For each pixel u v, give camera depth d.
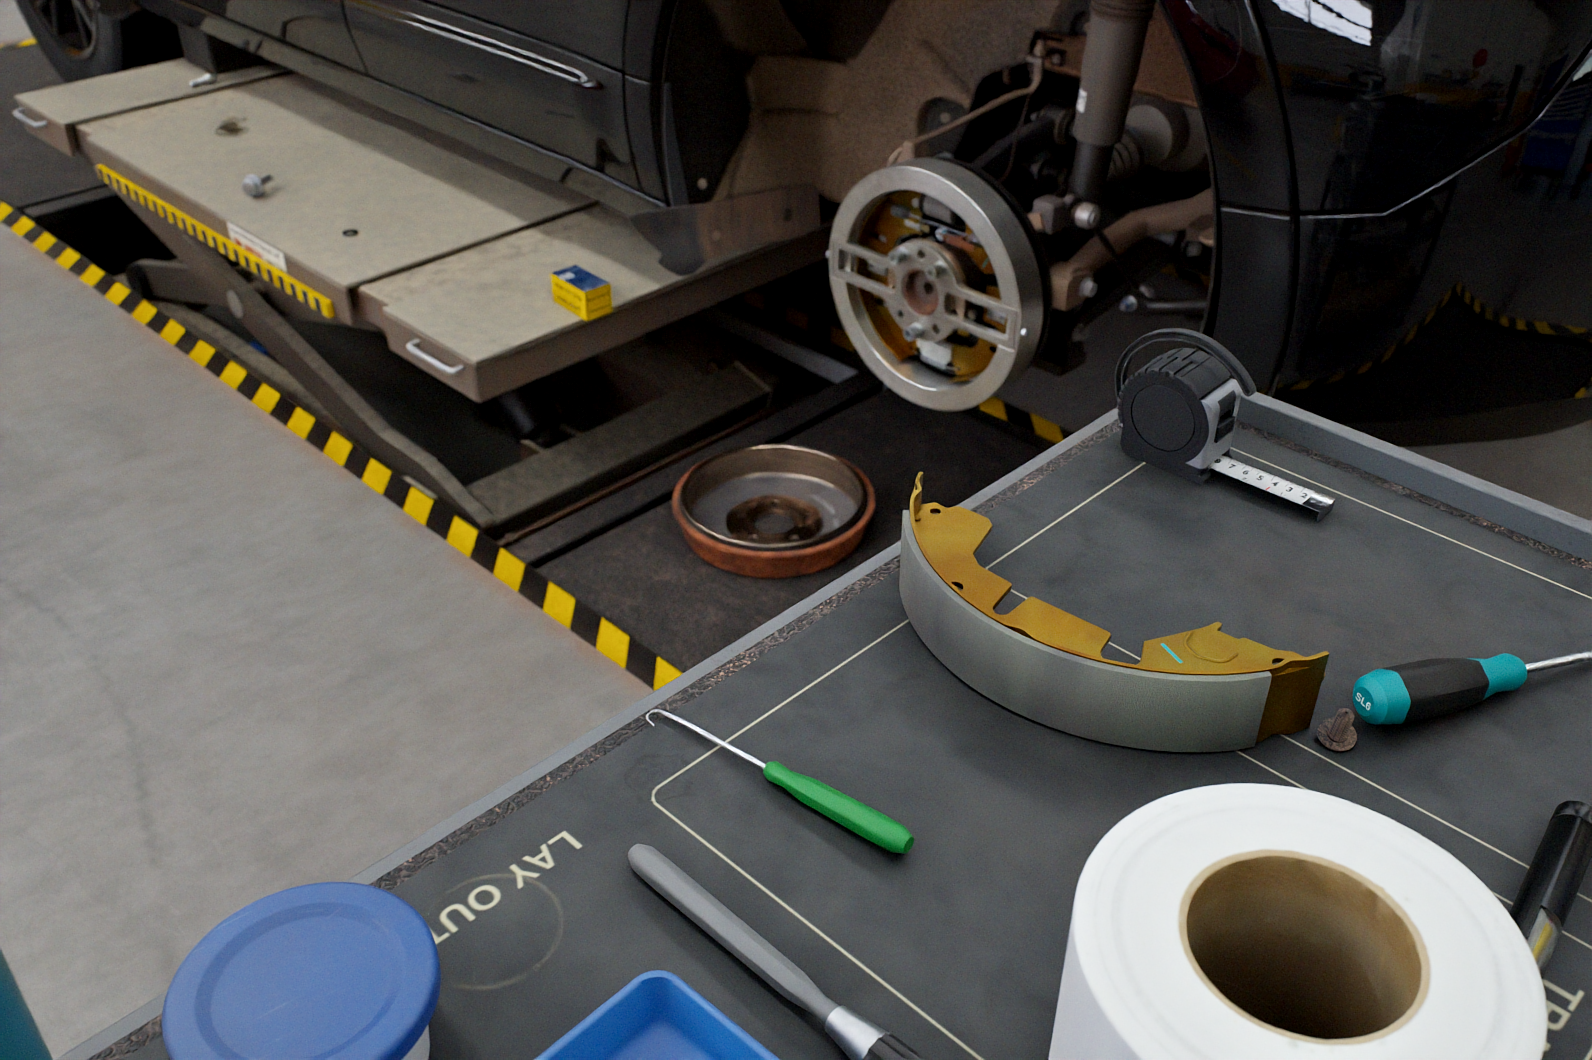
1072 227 1.955
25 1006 0.450
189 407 2.601
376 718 1.917
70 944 1.609
